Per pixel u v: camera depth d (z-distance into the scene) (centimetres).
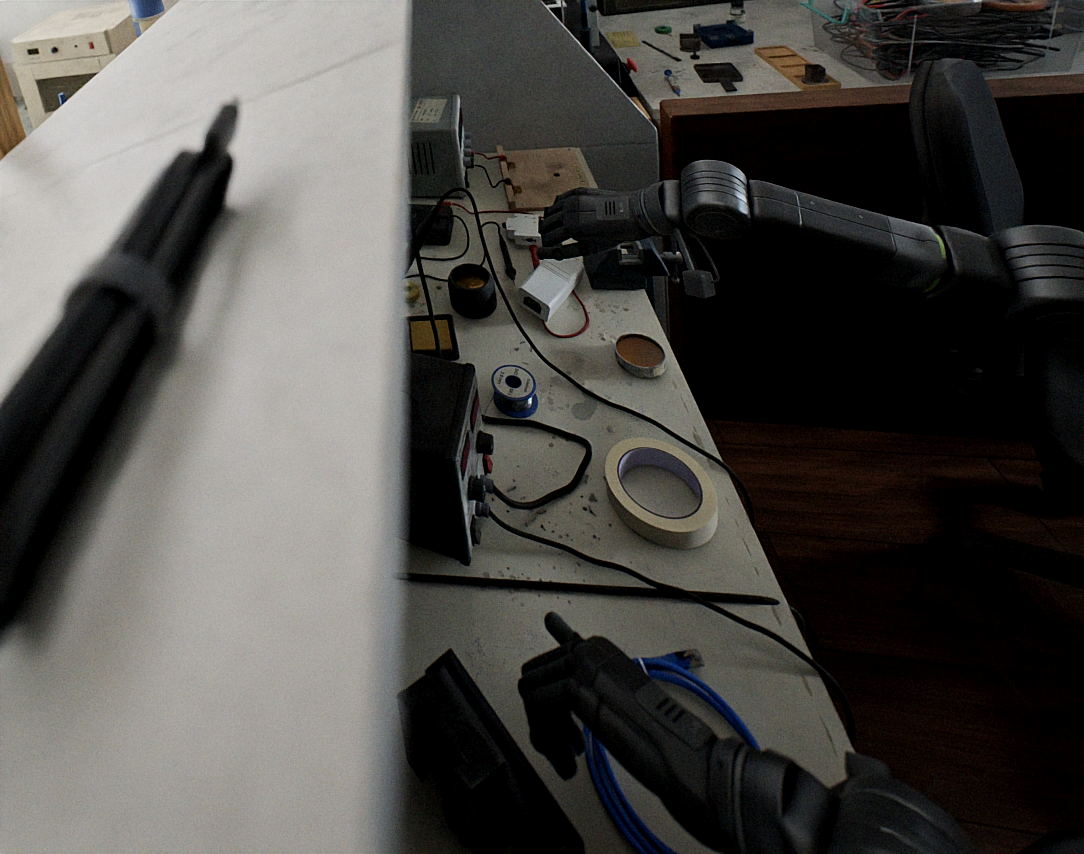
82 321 16.5
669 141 138.7
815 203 74.9
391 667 10.1
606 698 45.9
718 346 148.5
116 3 261.5
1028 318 66.0
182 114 39.3
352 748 8.5
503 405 86.5
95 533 13.8
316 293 17.5
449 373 75.5
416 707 54.8
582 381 87.9
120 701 10.4
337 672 9.4
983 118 106.6
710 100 138.2
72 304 17.4
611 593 65.0
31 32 243.8
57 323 16.7
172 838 8.6
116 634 11.5
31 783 10.0
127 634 11.4
